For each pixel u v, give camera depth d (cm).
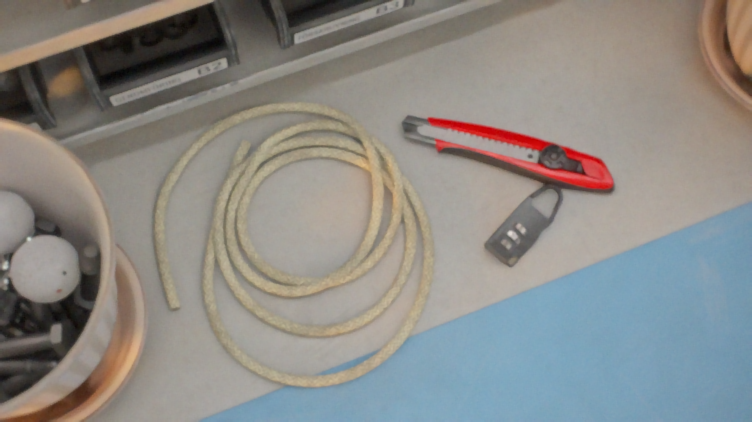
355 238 71.3
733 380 67.5
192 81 69.3
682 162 73.9
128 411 66.4
